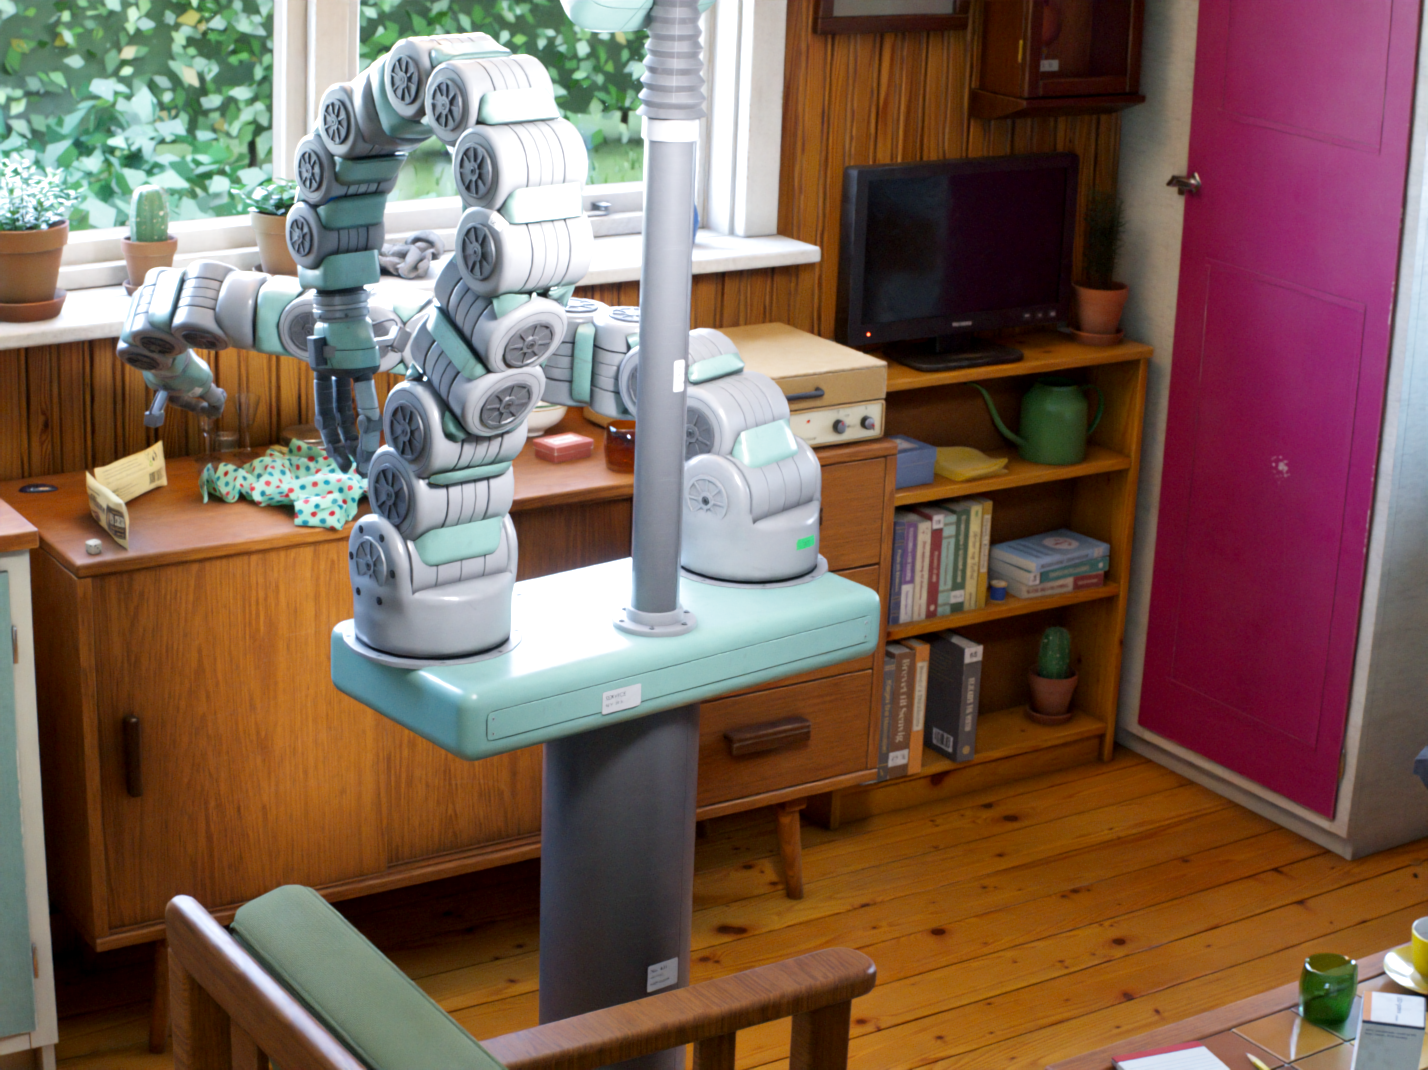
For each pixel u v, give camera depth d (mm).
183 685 3377
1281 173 4186
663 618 2771
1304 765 4330
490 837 3737
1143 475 4590
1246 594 4396
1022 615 4673
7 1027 3352
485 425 2576
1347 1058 2734
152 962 3811
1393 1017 2581
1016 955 3950
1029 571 4482
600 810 2821
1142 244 4507
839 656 2913
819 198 4205
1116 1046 2754
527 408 2596
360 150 2636
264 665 3436
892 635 4327
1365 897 4172
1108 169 4521
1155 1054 2720
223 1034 2261
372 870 3618
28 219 3440
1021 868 4250
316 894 2195
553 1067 2461
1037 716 4647
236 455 3710
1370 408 4095
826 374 3809
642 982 2889
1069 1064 2714
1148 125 4449
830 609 2888
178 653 3361
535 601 2853
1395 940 4021
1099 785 4589
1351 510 4162
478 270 2470
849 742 4017
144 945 3861
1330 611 4230
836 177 4208
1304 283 4179
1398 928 4063
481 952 3899
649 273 2667
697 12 2594
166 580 3322
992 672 4671
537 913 4033
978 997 3816
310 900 2175
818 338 3989
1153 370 4530
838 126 4182
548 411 3817
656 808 2830
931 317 4253
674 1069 2961
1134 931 4038
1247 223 4269
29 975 3350
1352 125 4037
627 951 2872
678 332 2684
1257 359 4296
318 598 3452
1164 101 4406
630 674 2717
